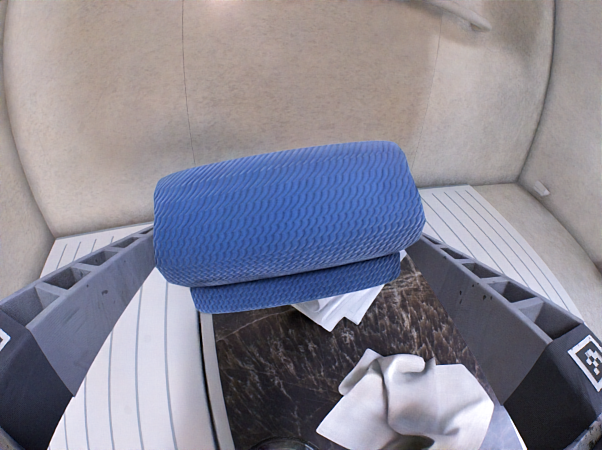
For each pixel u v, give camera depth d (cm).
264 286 9.7
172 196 7.4
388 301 38.2
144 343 29.6
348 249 7.7
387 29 38.1
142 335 30.5
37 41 17.1
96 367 24.6
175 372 27.4
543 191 63.8
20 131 25.7
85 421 17.4
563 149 55.9
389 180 7.6
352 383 27.9
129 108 35.2
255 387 27.3
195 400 24.9
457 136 59.3
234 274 7.7
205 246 7.1
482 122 58.2
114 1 21.4
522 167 77.9
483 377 26.8
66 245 41.2
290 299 9.9
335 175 7.6
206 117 41.4
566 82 44.4
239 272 7.6
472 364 28.8
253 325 34.2
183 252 7.1
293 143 49.7
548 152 63.5
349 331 34.2
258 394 26.6
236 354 30.6
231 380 27.7
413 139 56.5
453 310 6.3
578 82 38.7
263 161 8.0
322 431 23.1
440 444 17.1
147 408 22.5
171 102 37.6
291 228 7.3
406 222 7.6
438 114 53.5
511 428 18.8
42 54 19.7
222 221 7.1
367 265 10.1
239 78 38.7
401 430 21.7
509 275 42.3
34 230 35.0
